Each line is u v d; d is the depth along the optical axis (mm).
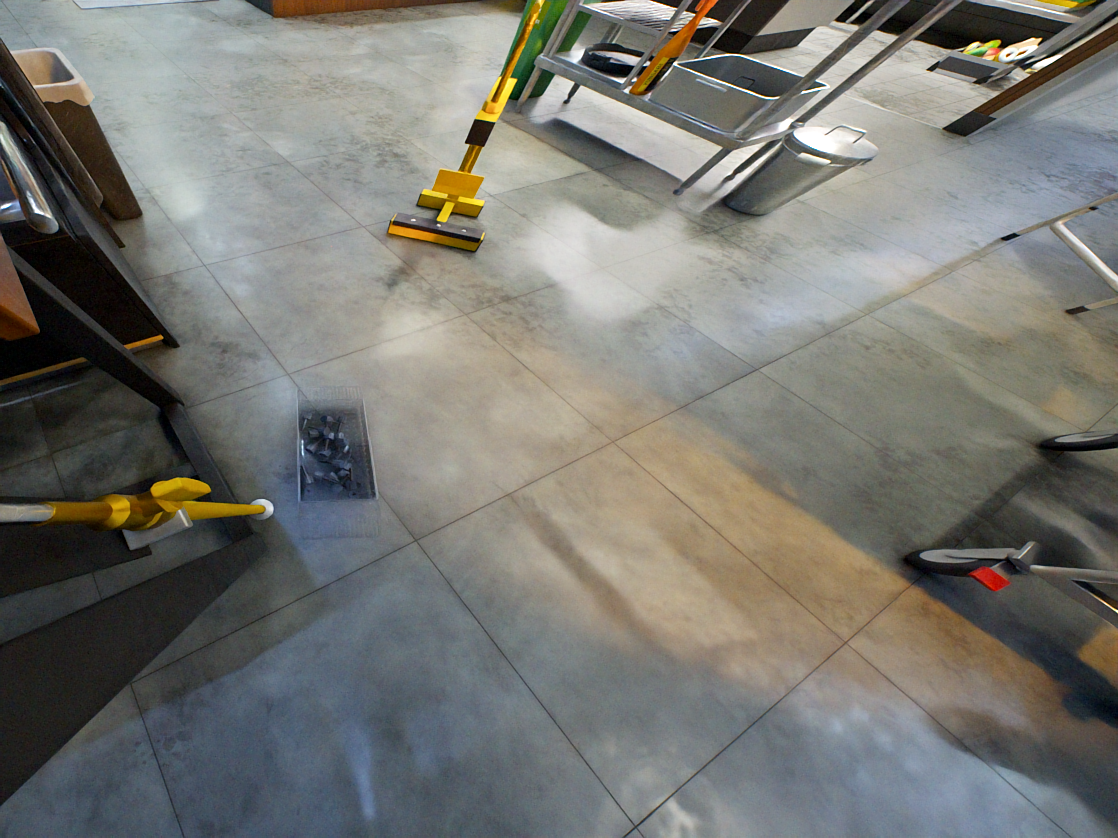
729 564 637
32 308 359
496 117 737
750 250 1109
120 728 494
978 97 1862
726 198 1233
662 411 795
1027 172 1455
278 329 867
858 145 1008
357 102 1520
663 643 572
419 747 497
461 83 1669
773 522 678
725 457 744
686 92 1104
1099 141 1642
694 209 1212
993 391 864
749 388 837
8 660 104
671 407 801
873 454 762
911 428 800
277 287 940
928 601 620
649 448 747
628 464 726
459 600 590
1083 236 1230
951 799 493
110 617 154
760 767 501
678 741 512
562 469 715
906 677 562
